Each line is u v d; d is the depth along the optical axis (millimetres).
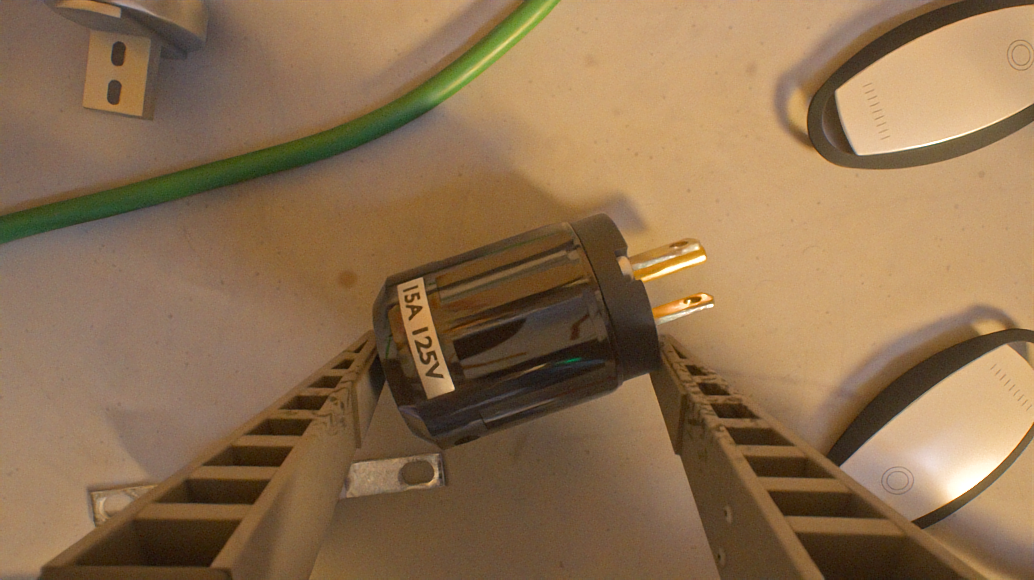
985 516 157
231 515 77
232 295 152
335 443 105
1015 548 157
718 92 150
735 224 152
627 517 156
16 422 153
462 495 155
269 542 78
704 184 151
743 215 152
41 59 149
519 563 156
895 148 145
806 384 154
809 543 76
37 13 148
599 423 155
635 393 154
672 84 150
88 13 122
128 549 76
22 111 149
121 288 152
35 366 153
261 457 94
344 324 153
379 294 126
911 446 148
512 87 150
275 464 94
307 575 92
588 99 150
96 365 153
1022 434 149
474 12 149
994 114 144
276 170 147
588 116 150
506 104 150
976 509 156
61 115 149
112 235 151
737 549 87
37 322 152
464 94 150
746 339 154
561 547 156
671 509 156
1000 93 144
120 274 152
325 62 149
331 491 103
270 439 95
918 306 154
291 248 152
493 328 115
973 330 154
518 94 150
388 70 149
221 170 145
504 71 150
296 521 87
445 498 155
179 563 79
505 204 151
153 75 135
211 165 145
